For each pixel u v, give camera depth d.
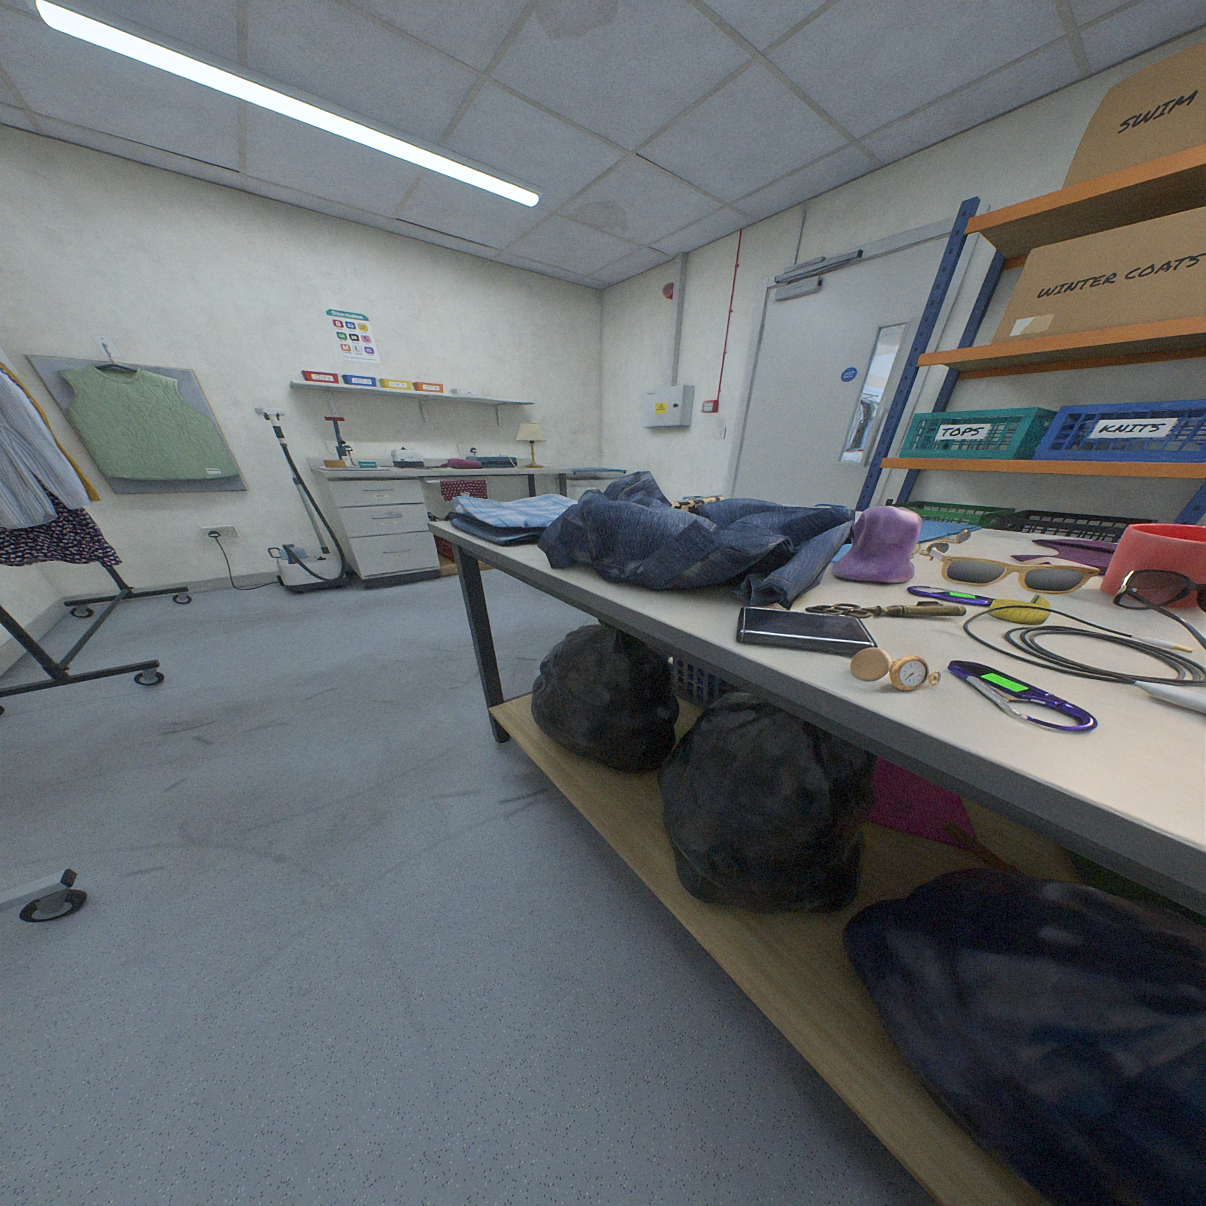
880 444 1.680
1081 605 0.453
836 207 1.889
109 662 1.700
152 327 1.987
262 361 2.251
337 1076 0.591
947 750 0.235
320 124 1.473
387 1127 0.547
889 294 1.853
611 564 0.504
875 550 0.502
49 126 1.578
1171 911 0.400
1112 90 1.067
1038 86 1.341
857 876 0.654
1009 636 0.364
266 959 0.724
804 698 0.298
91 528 1.539
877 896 0.682
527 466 3.066
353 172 1.810
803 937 0.623
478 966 0.719
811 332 2.139
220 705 1.430
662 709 0.884
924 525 0.913
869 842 0.777
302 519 2.679
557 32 1.191
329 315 2.318
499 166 1.756
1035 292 1.264
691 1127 0.551
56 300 1.806
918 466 1.607
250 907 0.805
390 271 2.383
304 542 2.743
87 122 1.554
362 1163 0.519
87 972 0.702
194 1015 0.651
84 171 1.708
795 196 1.935
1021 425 1.372
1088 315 1.205
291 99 1.393
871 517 0.493
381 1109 0.562
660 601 0.445
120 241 1.831
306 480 2.599
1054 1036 0.354
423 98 1.426
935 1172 0.420
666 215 2.103
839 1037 0.516
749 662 0.326
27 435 1.321
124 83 1.383
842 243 1.917
